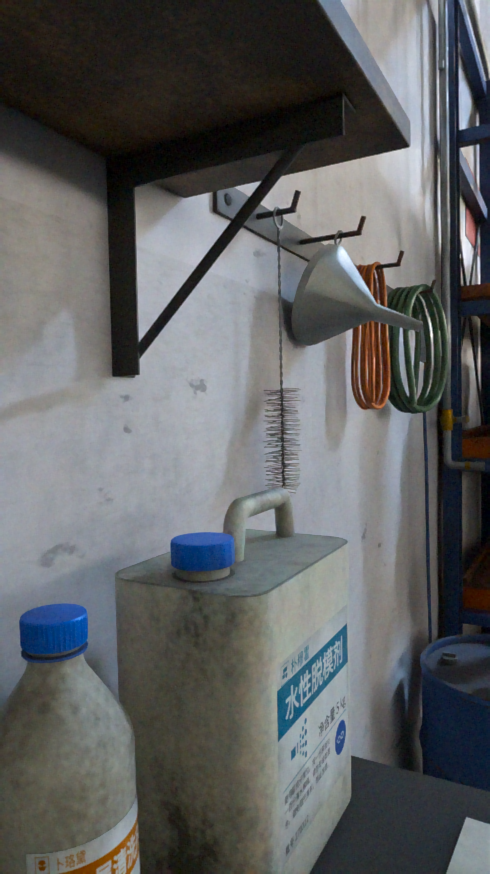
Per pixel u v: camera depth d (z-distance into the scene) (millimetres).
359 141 502
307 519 932
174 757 402
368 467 1211
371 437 1229
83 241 503
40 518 463
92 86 408
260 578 413
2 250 431
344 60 383
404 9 1473
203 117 455
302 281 813
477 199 2259
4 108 432
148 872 419
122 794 318
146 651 409
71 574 492
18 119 443
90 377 511
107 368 530
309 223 937
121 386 546
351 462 1118
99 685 334
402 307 1252
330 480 1021
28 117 451
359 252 1158
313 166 552
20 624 322
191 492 647
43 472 466
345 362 1087
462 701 1232
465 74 2328
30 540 455
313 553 480
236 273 733
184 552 407
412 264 1544
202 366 666
